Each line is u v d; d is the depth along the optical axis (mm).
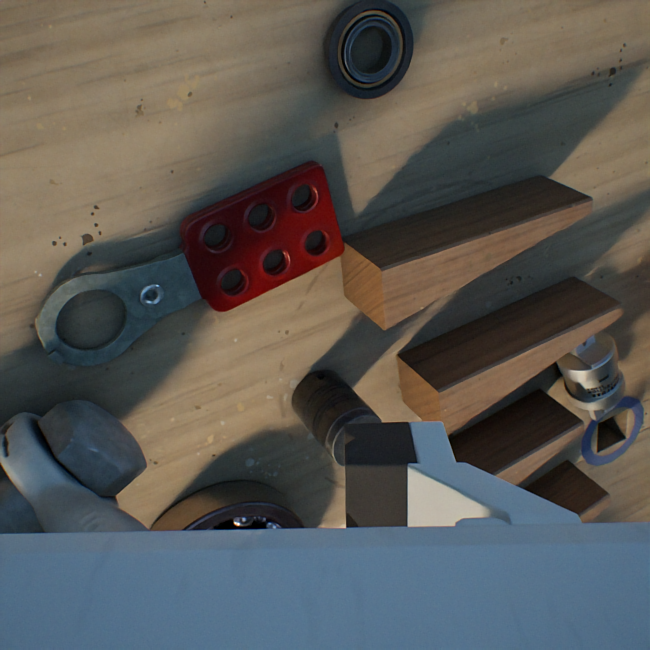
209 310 327
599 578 68
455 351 375
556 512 94
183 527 347
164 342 324
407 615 64
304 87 305
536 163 370
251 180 311
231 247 311
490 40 332
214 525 352
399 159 337
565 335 375
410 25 313
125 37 269
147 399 331
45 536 78
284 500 377
